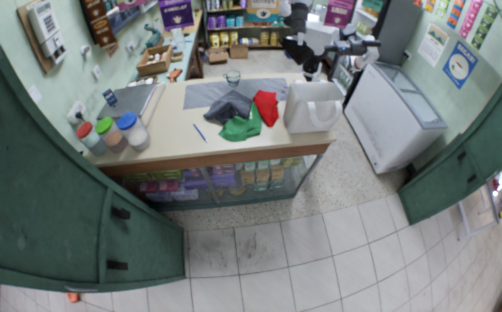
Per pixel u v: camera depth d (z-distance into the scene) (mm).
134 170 866
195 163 888
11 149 163
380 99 1505
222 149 806
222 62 2825
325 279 1214
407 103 1174
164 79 1281
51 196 294
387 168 1621
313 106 668
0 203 110
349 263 1272
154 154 785
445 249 1162
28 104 208
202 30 2819
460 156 790
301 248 1368
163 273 886
